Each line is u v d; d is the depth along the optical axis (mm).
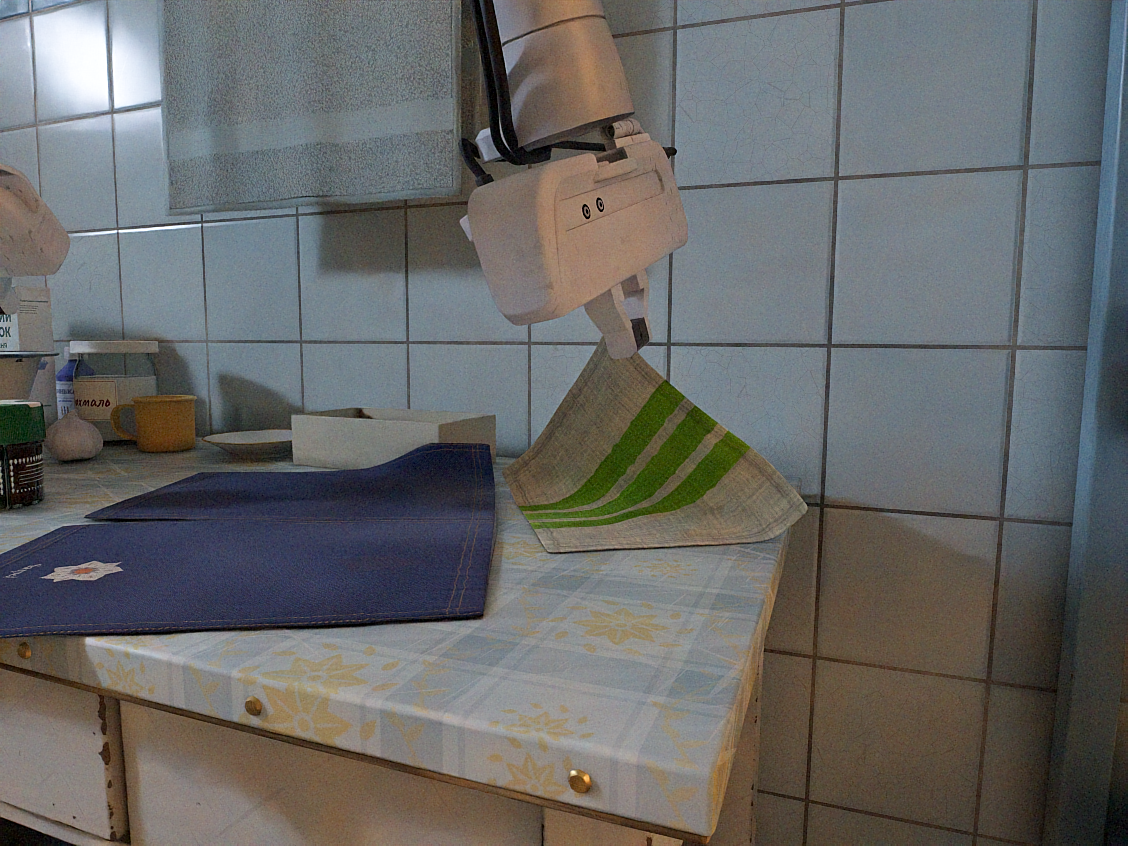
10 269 546
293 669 273
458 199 791
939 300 638
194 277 933
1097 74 581
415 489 579
